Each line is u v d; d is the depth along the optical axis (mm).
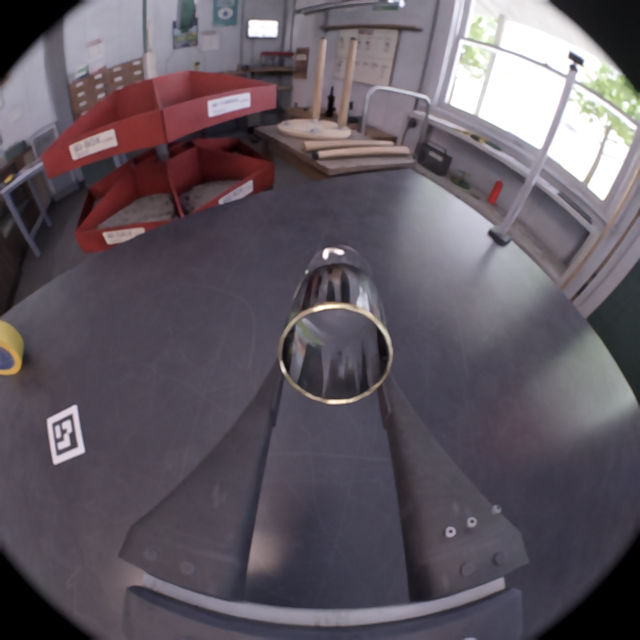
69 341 292
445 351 345
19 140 1024
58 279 363
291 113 2126
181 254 418
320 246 452
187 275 389
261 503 219
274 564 178
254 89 506
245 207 515
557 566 126
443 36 875
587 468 218
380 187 628
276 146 891
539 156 361
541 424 277
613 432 248
